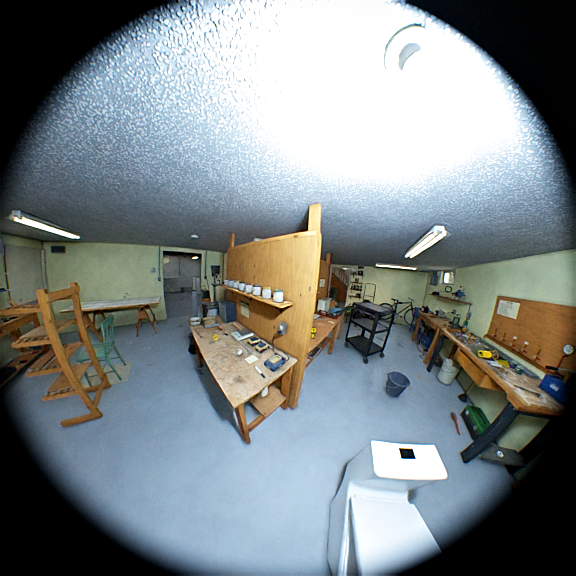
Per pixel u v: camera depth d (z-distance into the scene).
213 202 0.824
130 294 1.935
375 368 1.674
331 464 0.499
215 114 0.198
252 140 0.330
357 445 0.618
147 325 2.159
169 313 3.118
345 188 0.593
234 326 1.505
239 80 0.110
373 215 0.823
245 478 0.387
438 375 1.094
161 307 2.584
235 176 0.553
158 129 0.180
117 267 1.636
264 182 0.621
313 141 0.325
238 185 0.640
